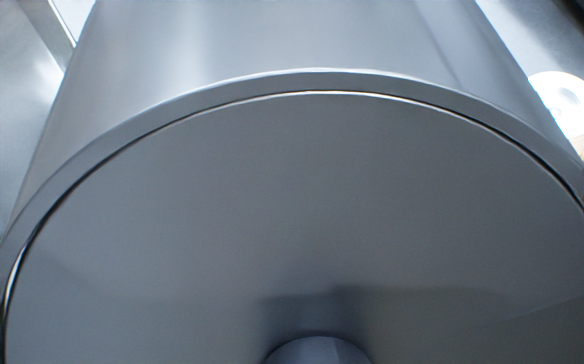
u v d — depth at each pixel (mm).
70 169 113
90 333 126
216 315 125
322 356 123
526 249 123
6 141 546
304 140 114
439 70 114
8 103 566
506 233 122
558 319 129
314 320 127
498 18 421
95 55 144
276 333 127
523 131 114
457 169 117
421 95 110
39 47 586
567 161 116
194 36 124
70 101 135
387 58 113
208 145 114
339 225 120
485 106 112
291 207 118
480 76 119
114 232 119
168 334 127
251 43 117
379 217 120
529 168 118
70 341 126
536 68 409
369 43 116
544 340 131
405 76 109
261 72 108
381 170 117
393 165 116
